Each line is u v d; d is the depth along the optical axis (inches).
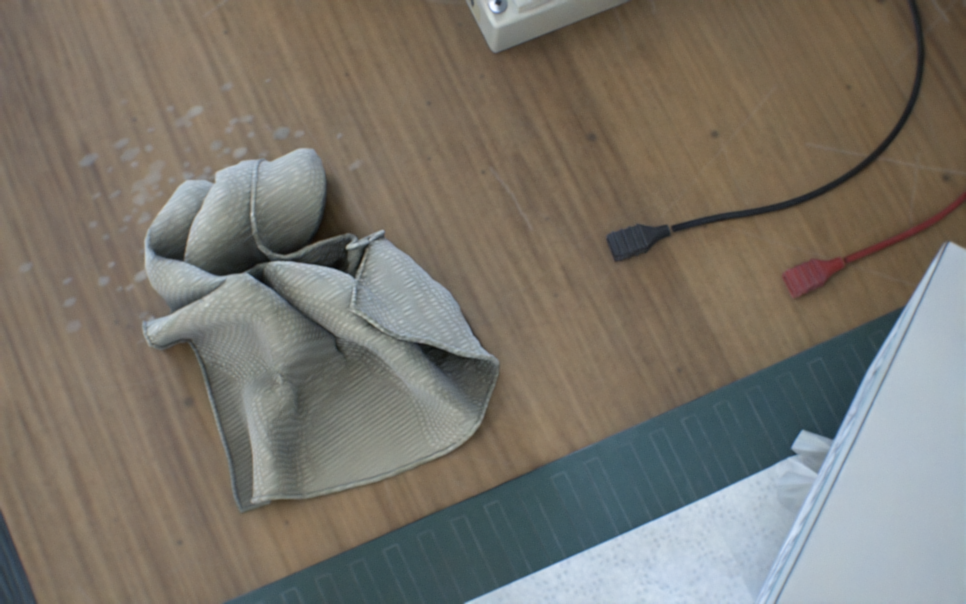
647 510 26.38
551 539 26.22
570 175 28.10
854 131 28.44
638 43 28.82
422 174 28.06
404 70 28.60
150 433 26.72
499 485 26.48
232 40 28.71
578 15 28.69
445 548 26.17
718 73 28.69
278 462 25.95
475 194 27.98
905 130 28.46
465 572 26.07
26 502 26.36
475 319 27.36
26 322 27.21
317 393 26.82
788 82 28.67
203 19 28.81
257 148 28.14
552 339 27.29
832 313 27.50
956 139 28.44
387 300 26.29
